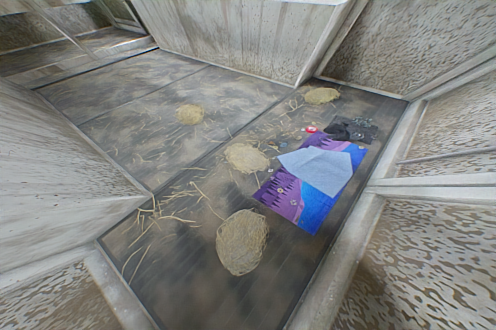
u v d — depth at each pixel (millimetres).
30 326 237
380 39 578
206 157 534
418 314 191
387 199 374
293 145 551
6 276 253
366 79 733
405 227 287
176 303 313
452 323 167
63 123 634
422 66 580
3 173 233
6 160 261
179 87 825
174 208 431
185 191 460
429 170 346
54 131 500
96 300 314
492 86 400
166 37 1012
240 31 665
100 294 327
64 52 1220
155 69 969
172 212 424
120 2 1263
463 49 490
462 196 238
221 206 429
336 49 683
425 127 484
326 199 427
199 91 792
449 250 215
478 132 326
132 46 1086
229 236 344
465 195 236
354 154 513
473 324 157
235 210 420
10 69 1063
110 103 760
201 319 298
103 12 1504
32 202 216
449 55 518
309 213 406
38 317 250
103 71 982
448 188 264
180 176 493
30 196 223
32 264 287
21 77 829
